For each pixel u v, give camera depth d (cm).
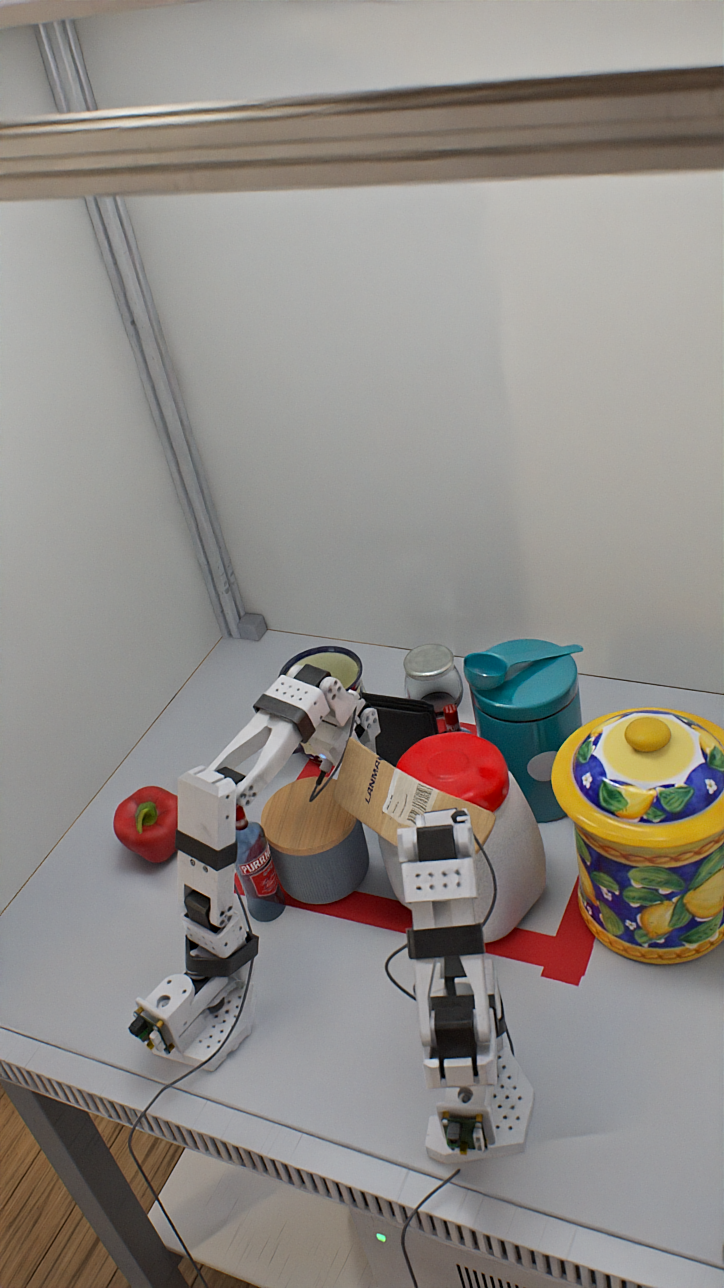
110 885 134.4
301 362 137.4
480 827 108.7
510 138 46.4
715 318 114.3
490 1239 97.7
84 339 135.4
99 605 143.1
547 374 125.2
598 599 140.2
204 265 135.0
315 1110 108.0
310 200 124.6
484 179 47.1
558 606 143.3
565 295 119.1
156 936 127.3
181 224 133.0
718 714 138.5
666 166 43.9
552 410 127.5
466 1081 88.7
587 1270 93.9
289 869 123.3
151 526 150.5
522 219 116.3
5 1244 191.2
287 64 116.8
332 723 120.0
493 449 133.6
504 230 117.7
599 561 136.9
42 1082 118.7
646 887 107.5
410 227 121.7
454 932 90.3
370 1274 154.6
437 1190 99.0
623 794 104.4
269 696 114.8
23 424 128.2
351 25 111.8
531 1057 108.3
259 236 129.8
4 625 129.1
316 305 132.0
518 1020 111.6
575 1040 108.9
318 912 125.9
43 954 128.2
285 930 124.8
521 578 143.1
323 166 49.6
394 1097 107.6
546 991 113.5
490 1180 100.0
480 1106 96.8
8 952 129.3
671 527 130.2
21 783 134.5
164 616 155.3
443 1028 88.6
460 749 115.3
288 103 50.7
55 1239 190.6
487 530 140.8
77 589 139.1
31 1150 204.4
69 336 133.1
